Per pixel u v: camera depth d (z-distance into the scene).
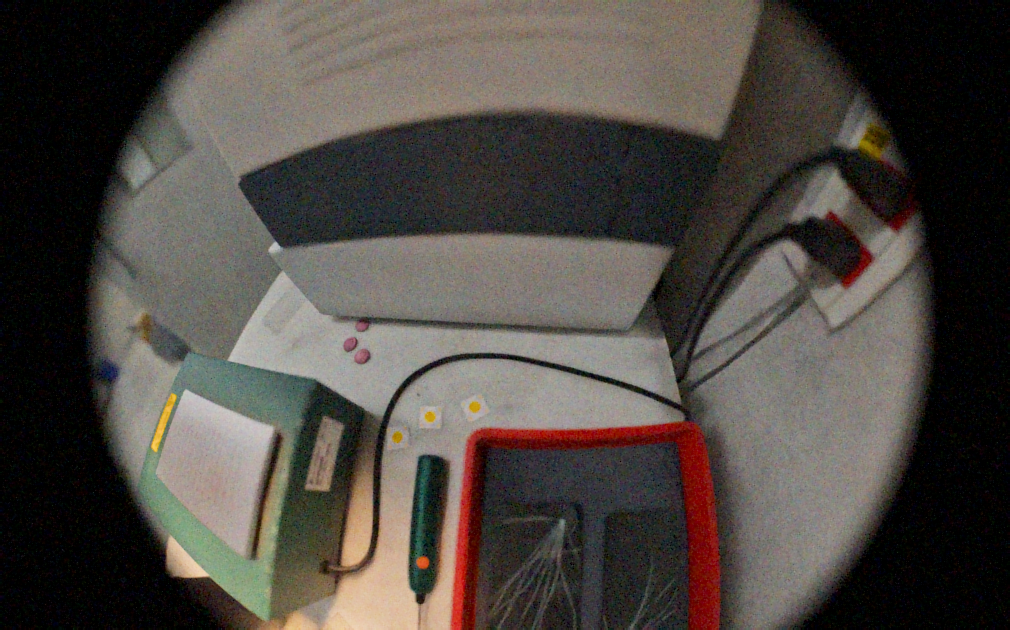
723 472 0.179
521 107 0.107
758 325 0.165
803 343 0.116
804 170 0.058
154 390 0.961
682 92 0.085
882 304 0.055
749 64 0.111
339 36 0.069
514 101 0.104
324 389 0.169
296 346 0.285
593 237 0.174
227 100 0.077
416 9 0.064
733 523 0.144
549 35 0.075
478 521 0.172
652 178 0.128
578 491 0.182
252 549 0.080
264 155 0.117
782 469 0.113
